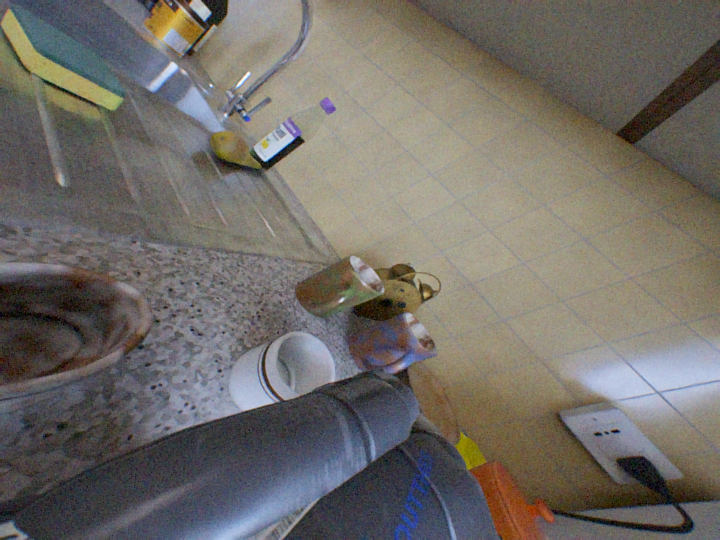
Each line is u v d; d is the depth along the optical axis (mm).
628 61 301
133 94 339
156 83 617
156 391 131
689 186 344
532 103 432
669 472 310
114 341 108
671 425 329
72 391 108
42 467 90
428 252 480
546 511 222
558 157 409
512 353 409
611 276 368
